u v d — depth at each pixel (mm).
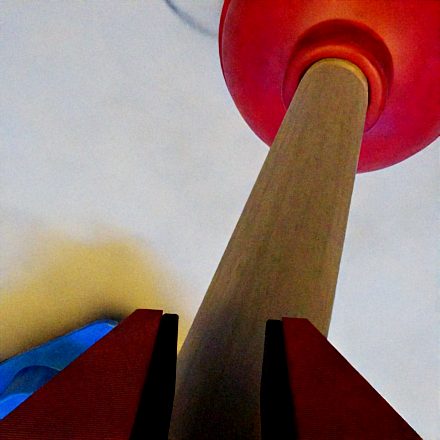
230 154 350
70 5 332
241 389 107
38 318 403
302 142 191
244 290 130
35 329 406
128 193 366
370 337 380
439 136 333
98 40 337
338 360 92
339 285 370
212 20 326
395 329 376
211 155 352
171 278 382
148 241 375
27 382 365
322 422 77
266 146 346
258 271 135
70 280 391
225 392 106
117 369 85
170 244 374
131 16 331
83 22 335
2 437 70
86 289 391
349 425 77
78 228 377
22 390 361
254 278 133
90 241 379
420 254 358
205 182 358
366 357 385
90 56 340
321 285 141
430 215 349
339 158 191
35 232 382
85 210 373
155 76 340
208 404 104
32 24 338
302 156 182
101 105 349
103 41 337
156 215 368
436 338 375
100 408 77
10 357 382
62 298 396
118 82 344
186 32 330
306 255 144
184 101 343
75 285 391
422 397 390
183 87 340
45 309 400
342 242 167
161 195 364
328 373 88
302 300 132
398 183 345
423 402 391
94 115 352
